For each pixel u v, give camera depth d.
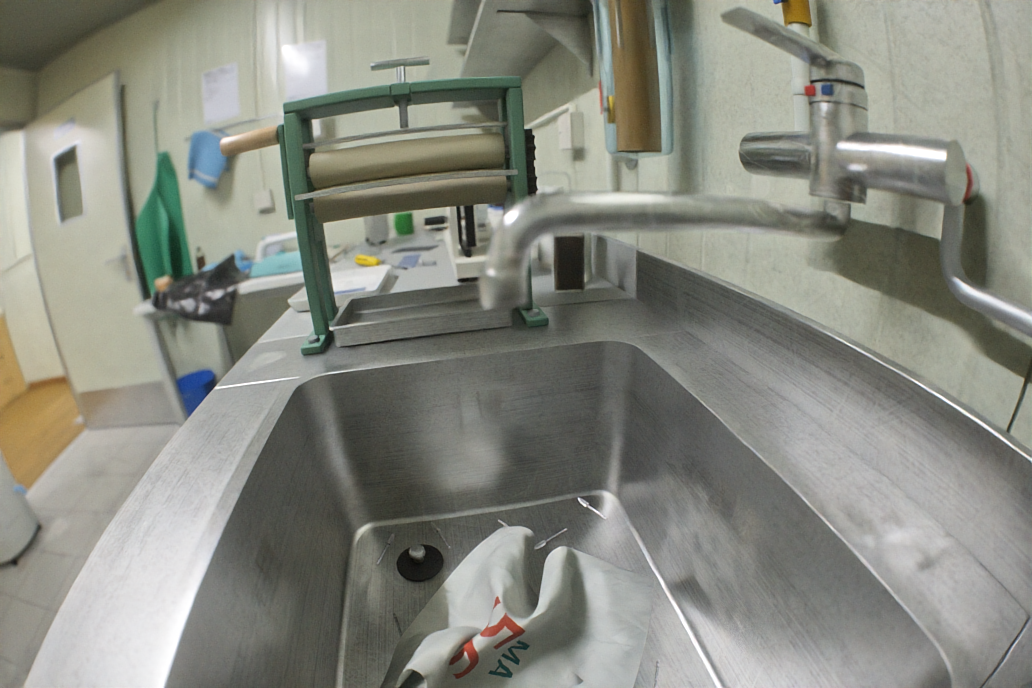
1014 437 0.133
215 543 0.227
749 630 0.279
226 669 0.185
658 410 0.448
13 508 0.931
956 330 0.193
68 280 1.575
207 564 0.210
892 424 0.234
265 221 1.885
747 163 0.294
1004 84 0.096
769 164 0.269
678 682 0.316
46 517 1.177
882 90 0.205
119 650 0.139
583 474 0.578
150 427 1.988
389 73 1.717
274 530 0.317
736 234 0.450
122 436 1.888
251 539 0.275
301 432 0.433
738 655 0.287
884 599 0.157
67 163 1.425
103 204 1.483
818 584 0.213
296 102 0.438
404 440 0.514
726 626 0.311
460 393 0.505
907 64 0.170
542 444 0.549
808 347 0.323
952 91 0.142
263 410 0.399
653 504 0.465
